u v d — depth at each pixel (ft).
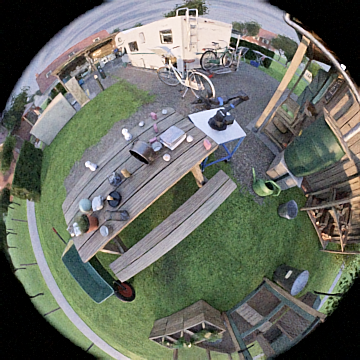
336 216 1.961
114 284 2.978
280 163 3.916
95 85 10.325
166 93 7.285
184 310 3.130
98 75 12.728
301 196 4.673
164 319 2.856
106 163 2.821
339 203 1.702
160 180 2.608
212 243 4.332
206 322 2.009
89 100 8.522
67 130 7.220
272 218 4.477
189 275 3.917
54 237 4.100
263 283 3.204
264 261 3.862
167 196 4.973
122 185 2.602
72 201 2.492
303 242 3.823
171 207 4.830
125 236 4.459
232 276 3.788
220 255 4.152
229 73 8.808
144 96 7.335
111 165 2.782
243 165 5.314
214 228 4.519
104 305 2.952
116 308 3.008
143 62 9.127
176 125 3.086
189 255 4.208
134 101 7.205
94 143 6.134
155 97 7.173
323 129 1.500
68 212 2.383
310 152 2.299
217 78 8.167
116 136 6.139
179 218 3.289
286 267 3.157
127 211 2.412
